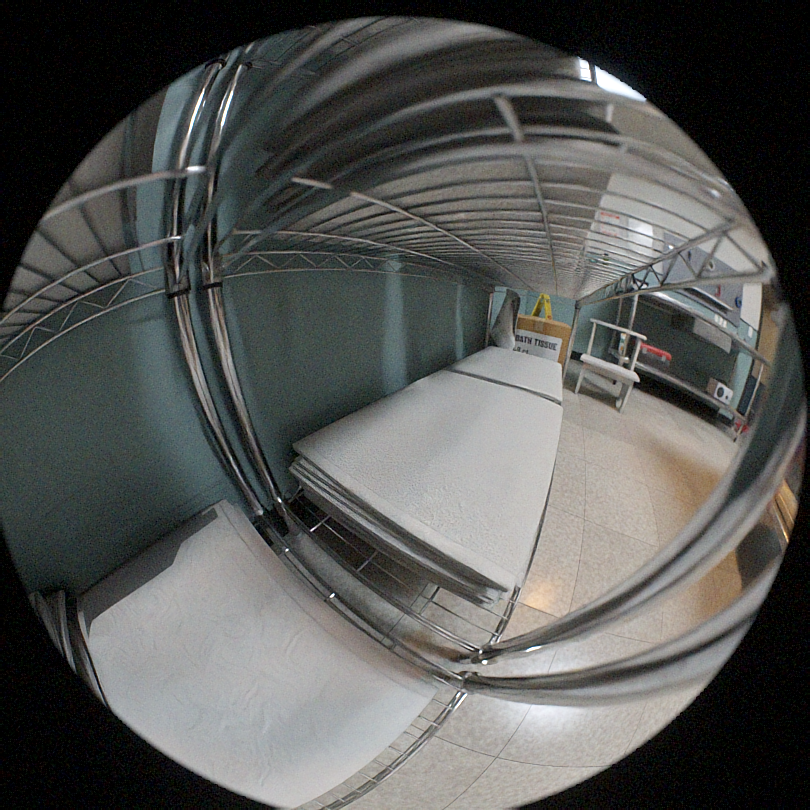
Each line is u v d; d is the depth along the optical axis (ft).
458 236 0.712
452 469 1.067
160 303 0.558
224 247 0.674
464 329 3.053
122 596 0.286
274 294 0.982
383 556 1.463
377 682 0.347
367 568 1.378
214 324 0.717
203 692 0.196
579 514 1.628
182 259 0.488
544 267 1.050
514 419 1.470
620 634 0.636
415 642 0.941
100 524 0.438
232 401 0.904
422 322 2.155
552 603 1.026
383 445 1.230
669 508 1.372
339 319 1.382
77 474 0.348
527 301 7.021
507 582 0.592
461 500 0.903
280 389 1.220
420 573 0.904
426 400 1.701
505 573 0.618
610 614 0.181
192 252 0.277
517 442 1.242
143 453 0.656
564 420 3.085
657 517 1.342
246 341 0.962
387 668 0.389
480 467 1.073
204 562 0.578
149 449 0.680
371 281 1.464
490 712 0.497
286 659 0.395
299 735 0.170
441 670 0.542
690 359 3.637
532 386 2.038
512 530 0.759
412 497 0.923
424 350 2.359
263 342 1.039
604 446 2.473
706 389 3.041
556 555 1.338
